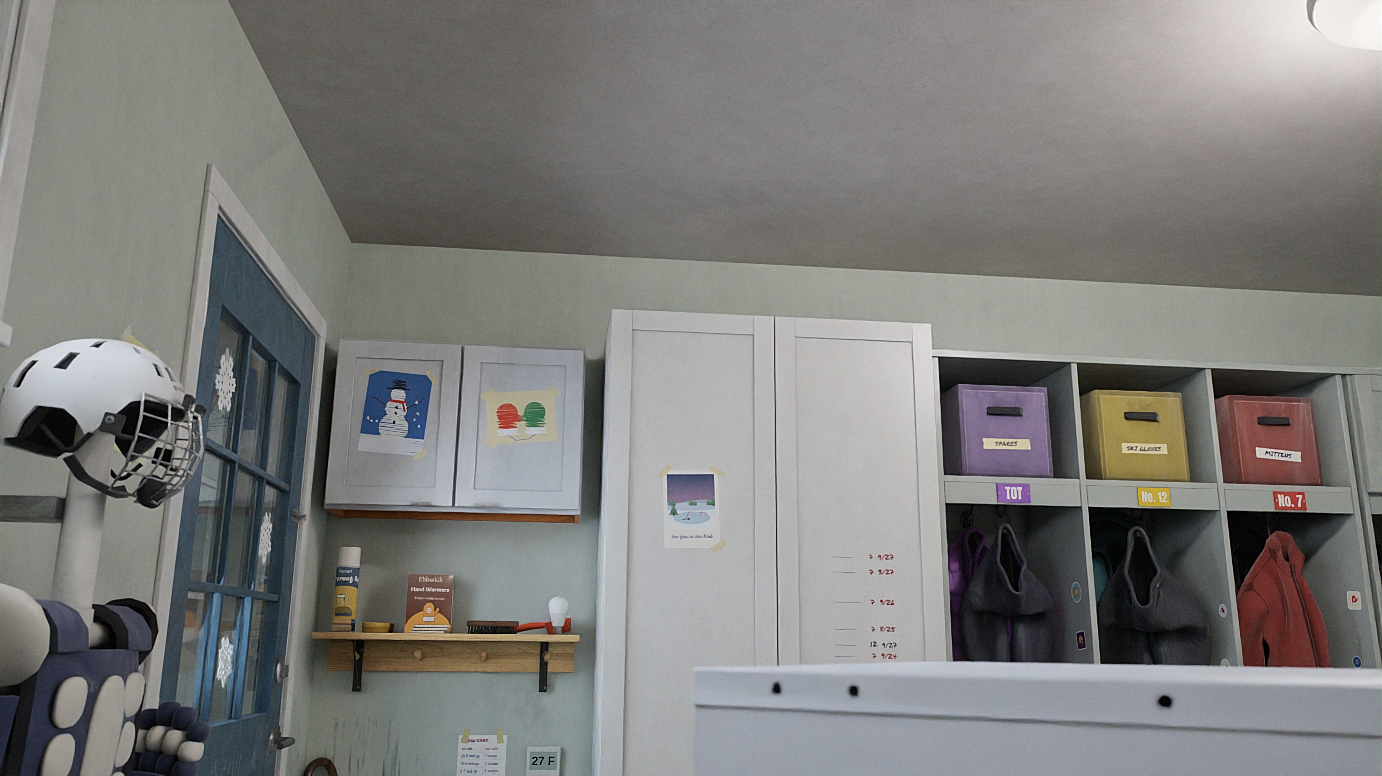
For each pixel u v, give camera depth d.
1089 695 0.421
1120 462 3.099
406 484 2.954
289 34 2.207
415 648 3.080
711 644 2.699
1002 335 3.556
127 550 1.705
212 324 2.073
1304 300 3.726
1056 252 3.380
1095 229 3.192
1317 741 0.380
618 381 2.824
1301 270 3.518
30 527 1.390
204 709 2.151
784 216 3.118
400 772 3.016
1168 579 3.037
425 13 2.129
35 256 1.377
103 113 1.560
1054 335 3.579
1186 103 2.449
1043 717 0.429
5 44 1.288
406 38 2.218
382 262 3.356
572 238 3.305
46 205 1.401
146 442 1.299
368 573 3.131
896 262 3.483
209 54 2.000
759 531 2.776
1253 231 3.194
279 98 2.469
